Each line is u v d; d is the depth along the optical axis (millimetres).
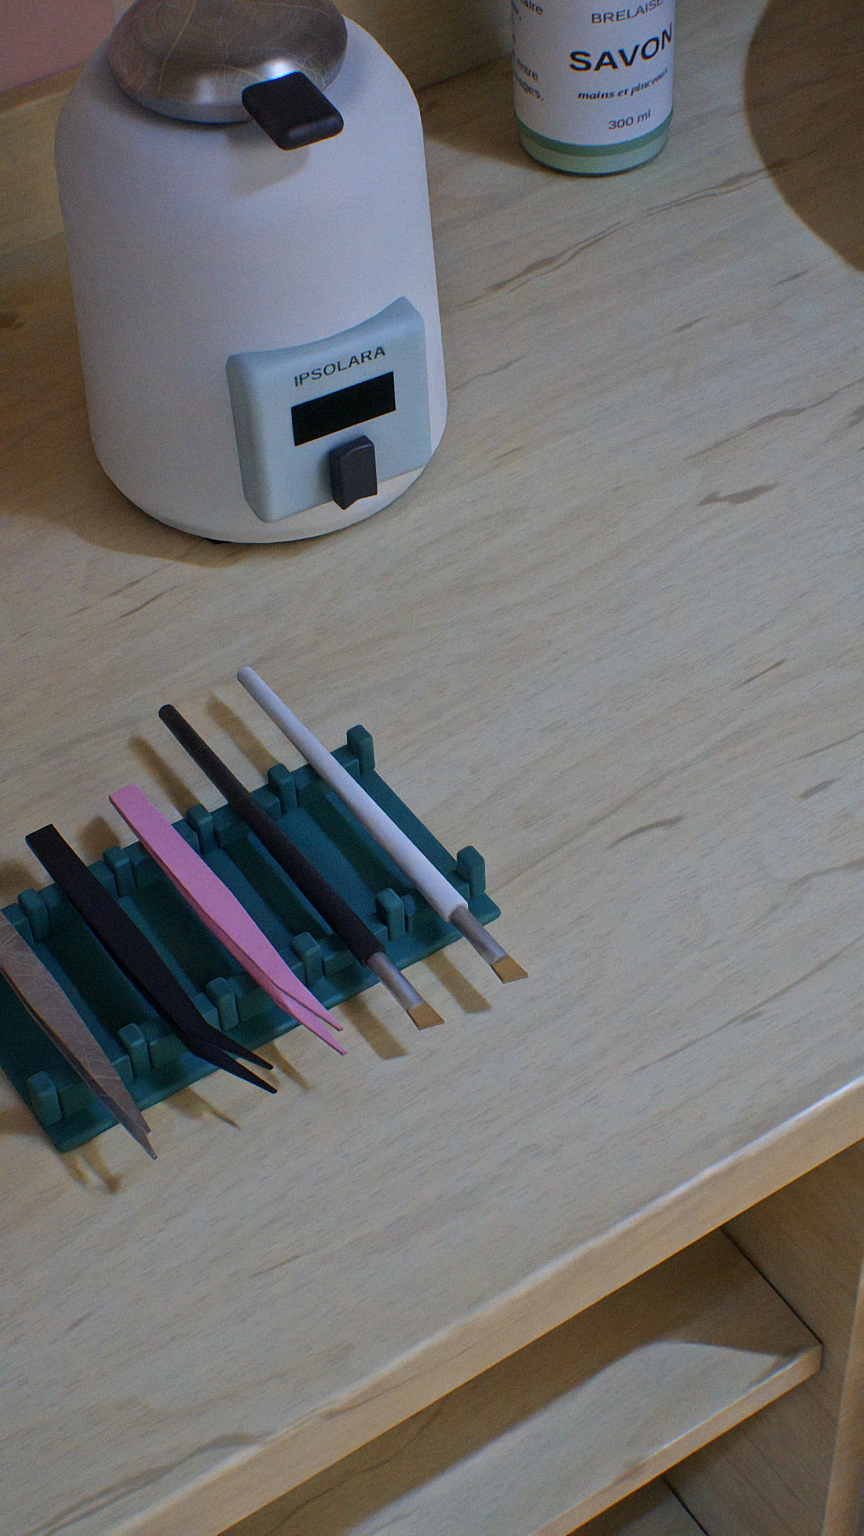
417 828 784
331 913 744
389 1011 743
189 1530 655
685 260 980
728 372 933
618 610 851
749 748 807
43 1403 661
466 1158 707
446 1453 933
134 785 780
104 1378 666
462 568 868
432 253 856
